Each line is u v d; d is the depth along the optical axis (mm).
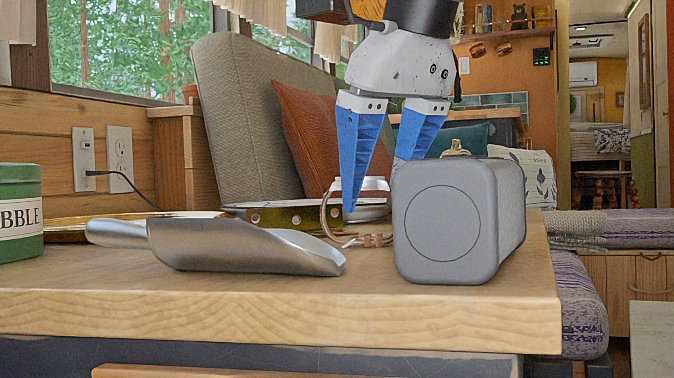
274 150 1269
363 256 534
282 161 1294
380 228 779
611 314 2350
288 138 1275
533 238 619
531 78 4494
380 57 515
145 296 409
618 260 2338
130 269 507
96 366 425
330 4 570
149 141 1282
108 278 465
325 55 2304
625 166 7024
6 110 930
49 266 542
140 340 416
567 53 4976
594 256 2359
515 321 351
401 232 395
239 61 1232
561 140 5006
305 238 491
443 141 2883
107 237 512
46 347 435
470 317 357
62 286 438
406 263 395
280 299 386
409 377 371
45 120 1005
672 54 4259
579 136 7064
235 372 389
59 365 433
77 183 1063
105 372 405
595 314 1066
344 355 381
